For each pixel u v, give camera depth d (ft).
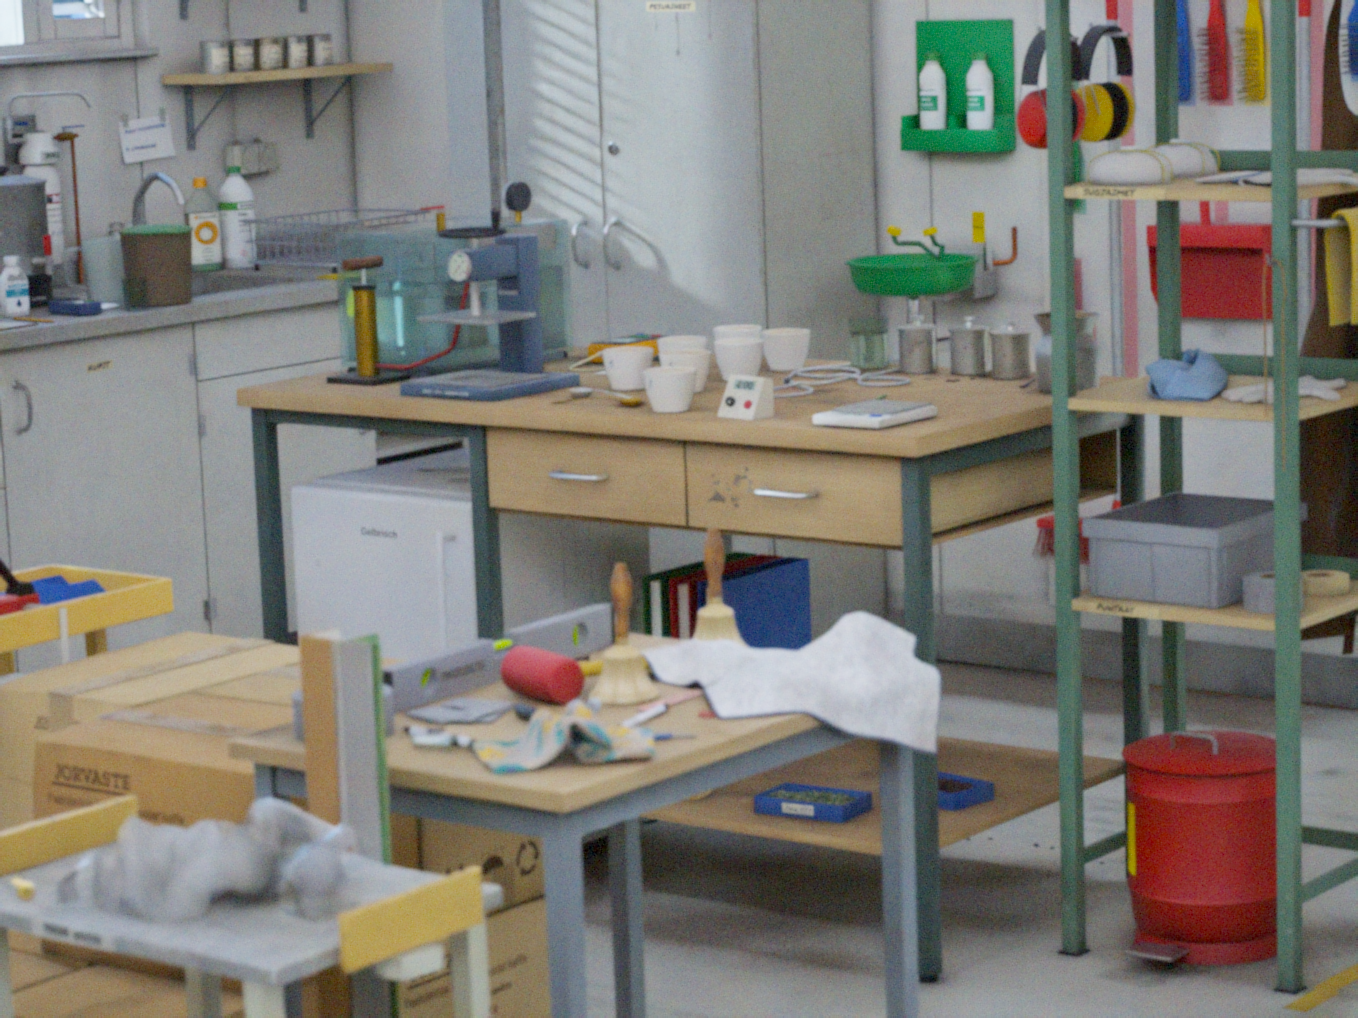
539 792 12.013
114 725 14.566
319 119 29.181
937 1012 17.900
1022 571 25.992
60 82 26.881
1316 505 18.794
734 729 12.813
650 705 13.234
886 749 13.726
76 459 24.597
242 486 25.929
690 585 20.536
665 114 25.506
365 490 20.607
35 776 14.424
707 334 25.574
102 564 24.866
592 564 20.908
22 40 26.777
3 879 12.086
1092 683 25.538
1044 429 18.901
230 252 27.977
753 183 25.107
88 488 24.707
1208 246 24.246
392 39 29.069
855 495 18.215
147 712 14.794
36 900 11.800
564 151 26.149
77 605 16.055
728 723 12.914
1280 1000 17.891
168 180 26.651
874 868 20.701
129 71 27.442
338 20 29.276
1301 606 17.980
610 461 19.209
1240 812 18.389
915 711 13.604
